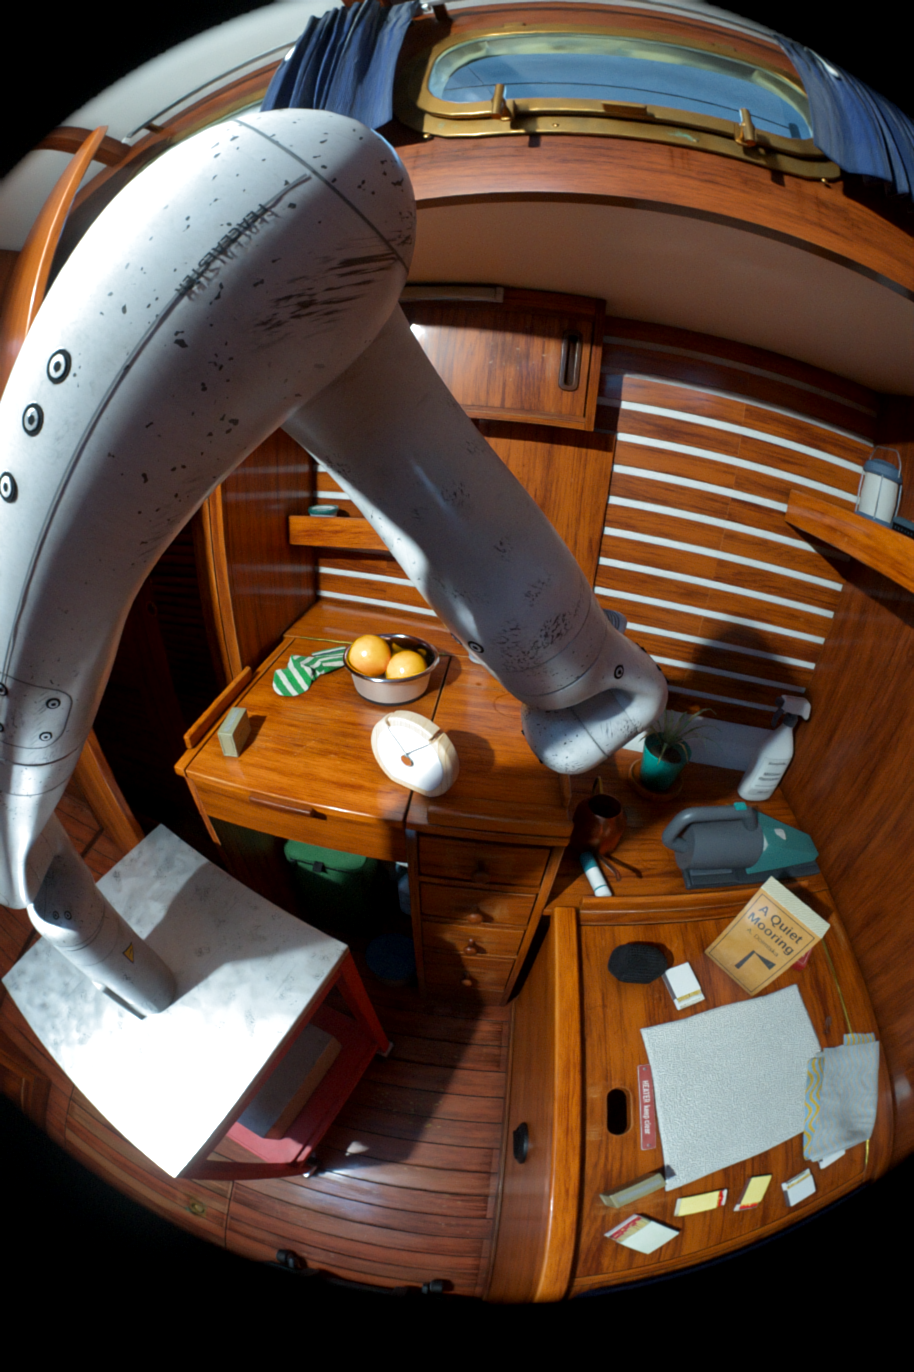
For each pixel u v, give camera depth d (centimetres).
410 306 63.2
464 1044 79.1
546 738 29.3
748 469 75.7
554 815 58.7
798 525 70.9
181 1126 16.0
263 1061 28.1
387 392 15.7
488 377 68.9
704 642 93.1
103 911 25.2
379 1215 29.7
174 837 52.6
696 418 75.5
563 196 26.7
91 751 43.9
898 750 55.7
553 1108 33.7
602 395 78.5
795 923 42.4
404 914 113.7
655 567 89.5
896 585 60.6
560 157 23.8
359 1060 58.3
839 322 37.2
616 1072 39.2
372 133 5.1
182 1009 30.3
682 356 70.6
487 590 18.6
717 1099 31.8
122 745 96.7
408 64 18.0
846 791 68.2
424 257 48.2
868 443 64.6
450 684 85.7
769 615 85.7
